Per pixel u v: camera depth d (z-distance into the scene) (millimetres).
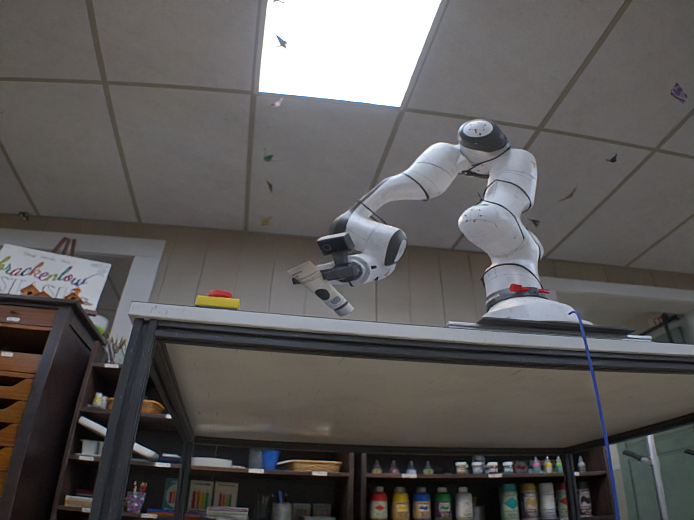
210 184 2736
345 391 1159
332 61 1959
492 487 2426
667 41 1767
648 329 4093
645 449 3831
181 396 1241
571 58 1898
